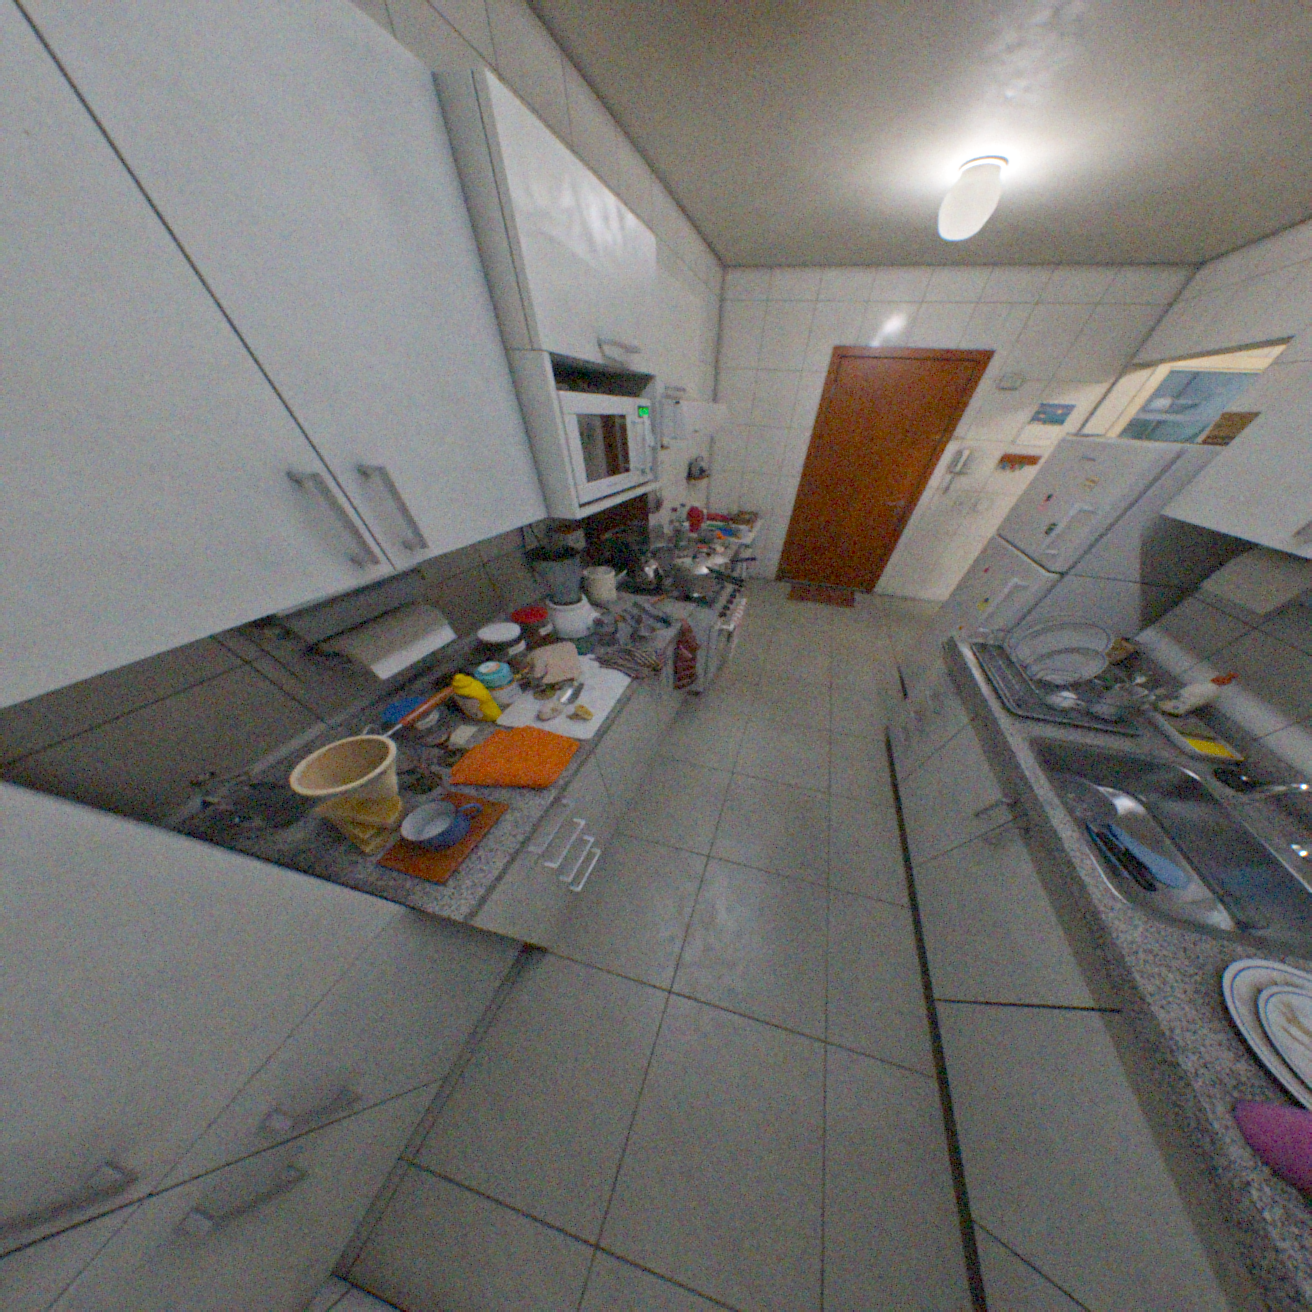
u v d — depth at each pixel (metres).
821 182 1.392
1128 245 1.727
